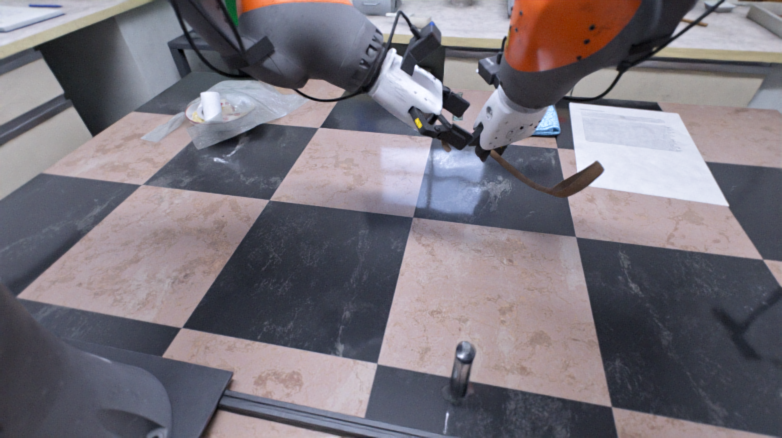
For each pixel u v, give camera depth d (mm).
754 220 772
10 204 854
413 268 696
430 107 548
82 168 954
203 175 922
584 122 1077
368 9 1446
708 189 847
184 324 618
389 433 477
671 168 908
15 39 1164
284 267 703
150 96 1724
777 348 569
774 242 726
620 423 496
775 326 596
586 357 564
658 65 1220
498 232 760
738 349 569
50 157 1327
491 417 505
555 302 636
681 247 721
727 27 1278
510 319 613
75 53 1653
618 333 592
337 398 527
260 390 537
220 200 851
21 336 312
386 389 535
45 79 1281
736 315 611
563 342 582
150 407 460
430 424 500
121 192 879
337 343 588
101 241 762
